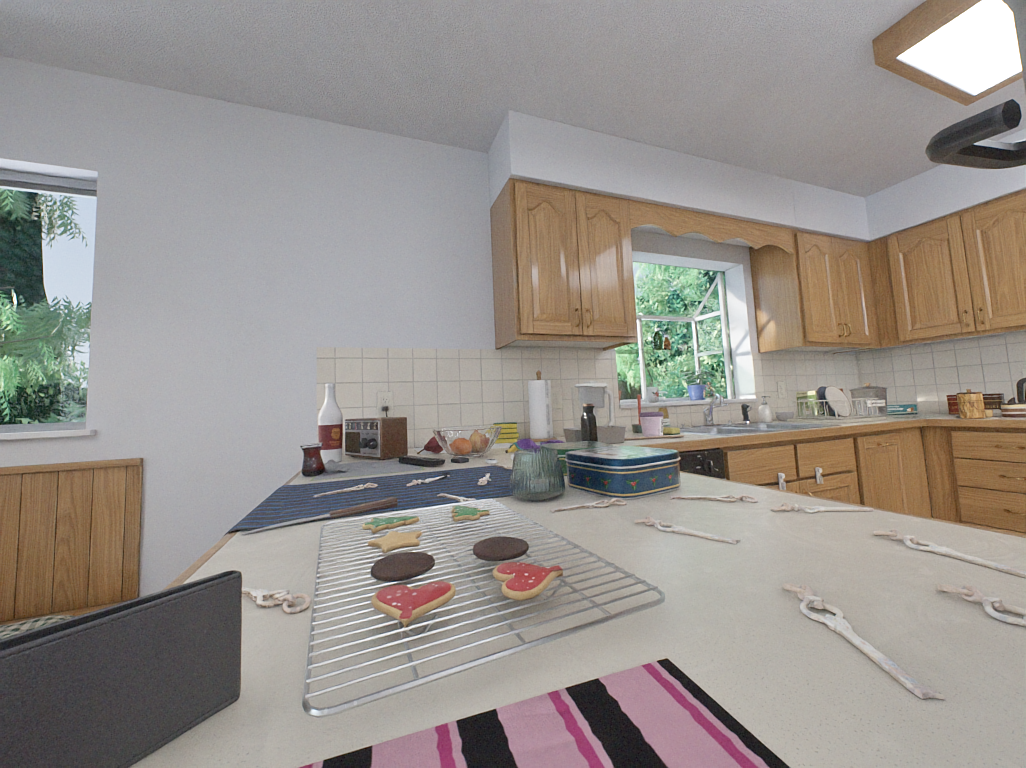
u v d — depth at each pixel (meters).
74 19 1.315
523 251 1.765
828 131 2.041
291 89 1.634
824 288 2.517
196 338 1.566
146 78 1.552
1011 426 1.941
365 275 1.820
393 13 1.340
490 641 0.288
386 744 0.201
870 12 1.410
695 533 0.489
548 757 0.190
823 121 1.965
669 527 0.528
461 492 0.800
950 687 0.225
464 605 0.342
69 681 0.182
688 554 0.433
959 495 2.128
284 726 0.217
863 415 2.243
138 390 1.486
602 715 0.214
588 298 1.866
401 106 1.751
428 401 1.863
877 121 1.982
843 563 0.394
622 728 0.205
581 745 0.196
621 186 1.987
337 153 1.824
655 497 0.694
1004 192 2.152
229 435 1.576
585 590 0.360
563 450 0.923
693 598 0.338
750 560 0.411
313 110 1.752
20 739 0.168
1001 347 2.383
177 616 0.217
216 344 1.588
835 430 1.945
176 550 1.484
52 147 1.461
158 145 1.579
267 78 1.576
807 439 1.929
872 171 2.431
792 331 2.482
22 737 0.169
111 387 1.459
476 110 1.793
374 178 1.875
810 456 1.895
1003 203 2.162
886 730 0.198
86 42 1.396
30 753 0.170
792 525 0.515
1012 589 0.330
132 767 0.196
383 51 1.480
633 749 0.192
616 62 1.572
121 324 1.486
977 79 1.617
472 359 1.959
